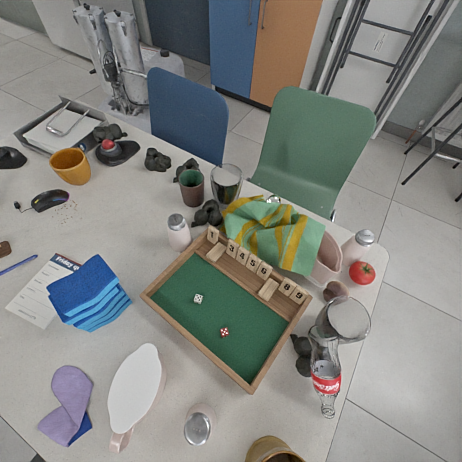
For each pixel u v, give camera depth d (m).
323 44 1.929
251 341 0.530
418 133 2.058
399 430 1.076
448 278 1.470
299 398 0.489
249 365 0.506
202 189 0.671
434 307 1.374
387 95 1.880
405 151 2.023
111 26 1.390
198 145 1.088
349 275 0.616
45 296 0.559
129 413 0.392
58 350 0.510
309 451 0.447
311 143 1.057
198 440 0.362
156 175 0.774
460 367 1.220
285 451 0.353
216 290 0.584
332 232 0.698
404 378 1.182
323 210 1.116
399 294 1.401
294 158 1.127
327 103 0.936
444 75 1.736
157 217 0.693
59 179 0.745
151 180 0.762
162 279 0.569
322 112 0.963
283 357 0.525
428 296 1.404
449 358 1.239
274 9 1.628
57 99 2.169
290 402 0.484
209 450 0.441
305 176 1.160
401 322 1.320
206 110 0.965
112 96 1.840
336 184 1.125
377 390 1.150
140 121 1.794
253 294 0.577
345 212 1.688
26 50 2.573
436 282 1.452
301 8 1.553
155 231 0.669
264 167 1.206
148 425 0.454
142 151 0.826
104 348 0.516
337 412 0.480
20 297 0.555
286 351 0.532
